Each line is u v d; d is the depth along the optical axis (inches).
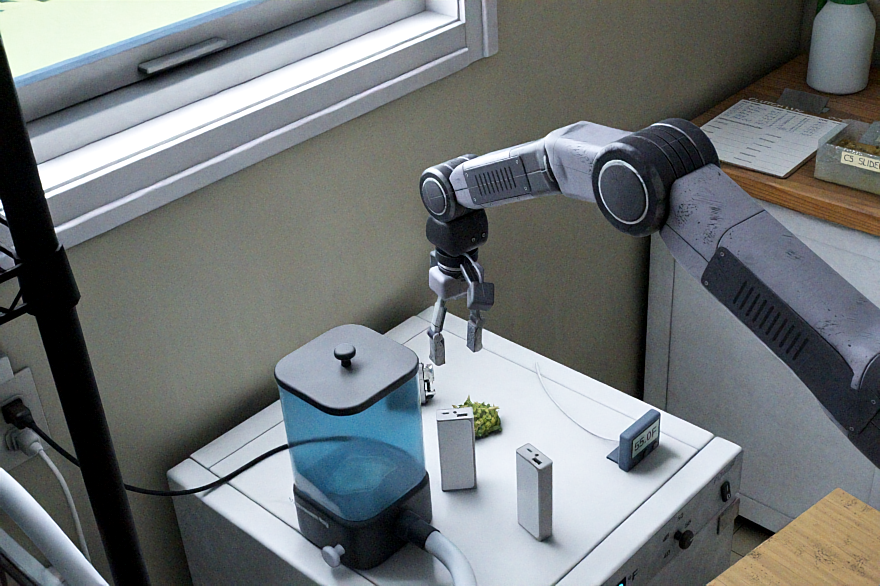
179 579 62.70
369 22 62.57
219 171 54.36
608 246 84.70
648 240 88.88
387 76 60.98
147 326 55.18
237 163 55.01
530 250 77.29
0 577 47.11
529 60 70.28
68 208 49.27
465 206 44.75
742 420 88.98
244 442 59.03
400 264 67.67
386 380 47.40
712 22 85.01
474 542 52.00
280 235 59.68
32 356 50.94
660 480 54.78
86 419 29.97
